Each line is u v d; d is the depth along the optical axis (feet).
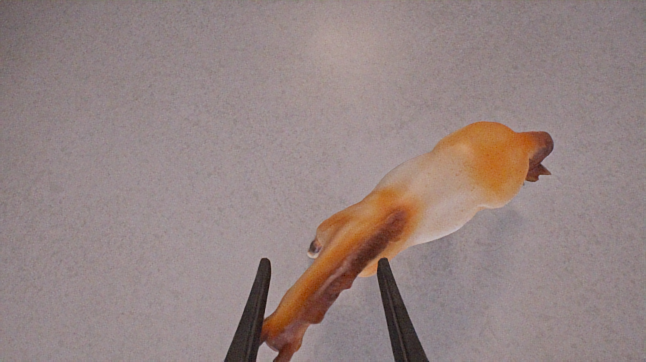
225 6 1.151
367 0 1.114
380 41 1.070
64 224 0.987
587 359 0.800
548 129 0.954
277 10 1.131
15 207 1.013
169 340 0.881
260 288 0.421
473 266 0.873
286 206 0.952
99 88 1.102
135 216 0.977
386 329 0.849
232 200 0.968
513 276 0.860
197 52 1.110
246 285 0.903
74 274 0.945
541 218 0.892
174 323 0.891
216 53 1.104
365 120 1.003
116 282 0.931
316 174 0.970
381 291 0.449
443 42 1.052
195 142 1.025
